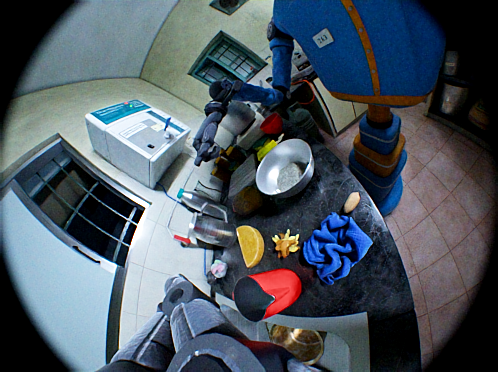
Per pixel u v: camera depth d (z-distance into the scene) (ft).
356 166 1.235
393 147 0.438
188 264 1.047
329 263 0.360
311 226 0.601
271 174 1.081
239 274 0.833
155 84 2.174
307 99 2.748
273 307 0.252
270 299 0.451
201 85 2.945
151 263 0.698
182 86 2.756
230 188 1.798
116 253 0.526
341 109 2.132
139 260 0.601
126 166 0.789
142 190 1.051
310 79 1.645
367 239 0.216
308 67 1.488
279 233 0.719
